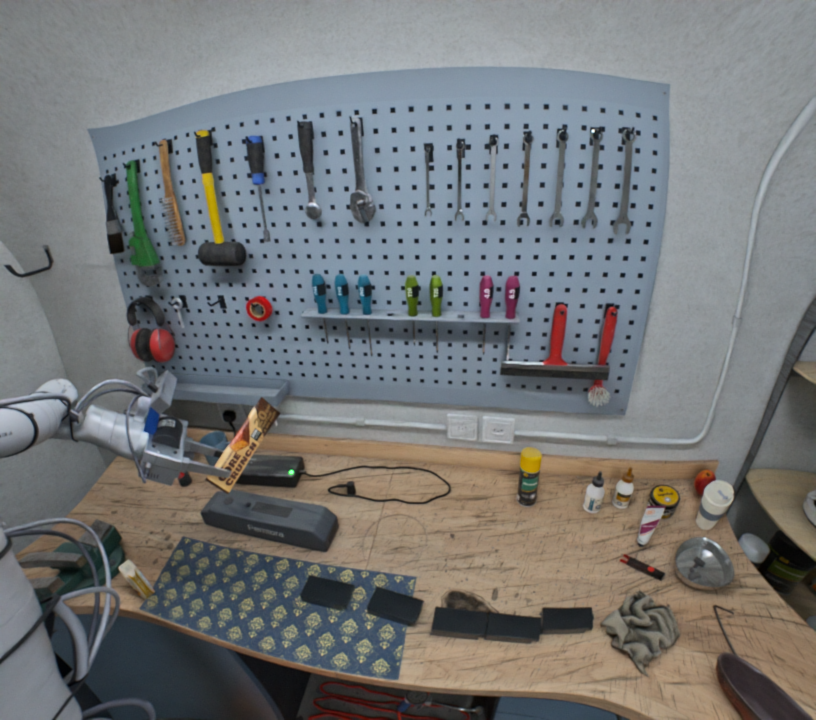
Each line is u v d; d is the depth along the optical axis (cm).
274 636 84.7
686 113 76.6
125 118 95.5
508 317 99.3
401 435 129.4
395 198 94.7
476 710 106.9
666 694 69.9
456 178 90.7
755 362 99.3
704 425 109.8
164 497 121.4
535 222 92.3
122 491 122.3
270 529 105.5
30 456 129.3
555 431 119.4
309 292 109.3
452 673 77.0
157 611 86.5
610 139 81.9
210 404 136.3
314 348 117.3
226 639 82.4
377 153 90.9
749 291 91.4
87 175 104.7
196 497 121.8
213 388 127.8
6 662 45.4
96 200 108.2
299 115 89.5
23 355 126.0
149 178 101.2
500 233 94.6
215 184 99.7
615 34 72.3
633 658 73.3
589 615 83.3
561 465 122.5
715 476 109.0
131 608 86.8
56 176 106.4
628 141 78.7
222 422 139.2
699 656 74.5
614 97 77.5
